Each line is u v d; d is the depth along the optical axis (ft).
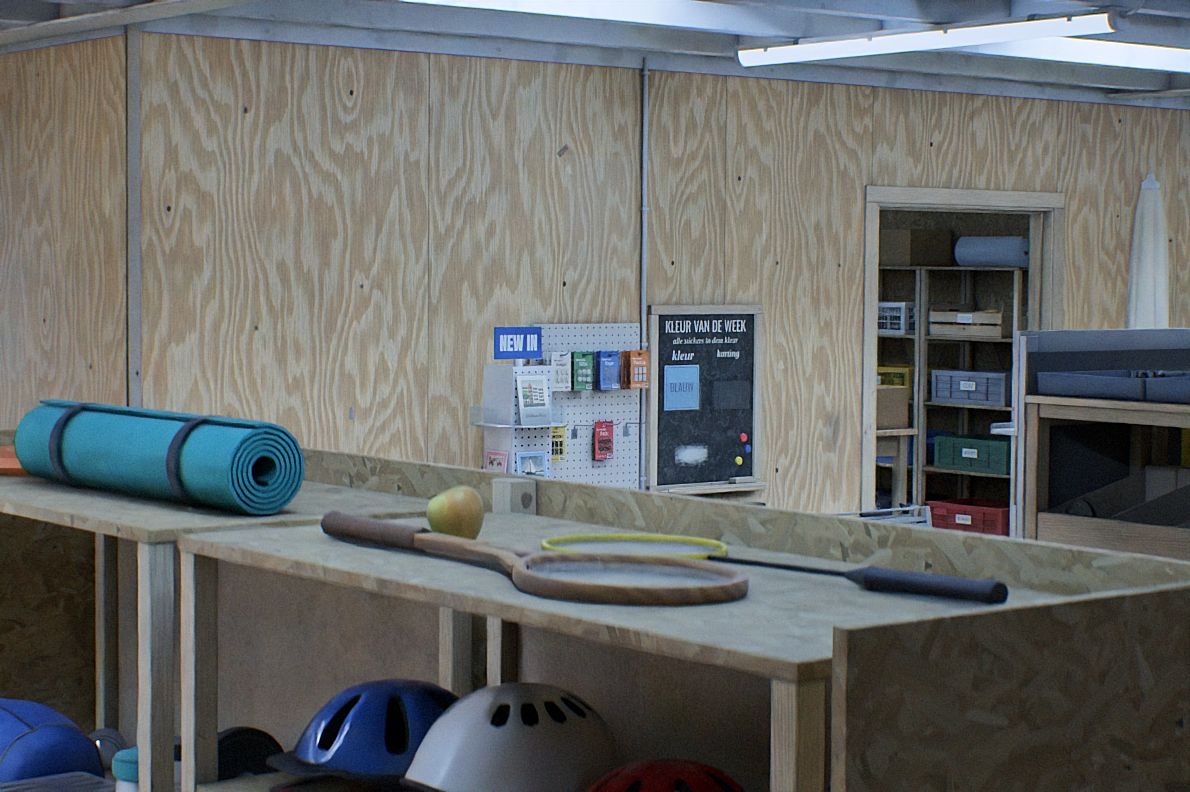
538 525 9.734
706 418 26.101
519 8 20.868
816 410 27.188
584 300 25.007
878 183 27.626
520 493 10.384
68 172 22.970
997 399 46.054
